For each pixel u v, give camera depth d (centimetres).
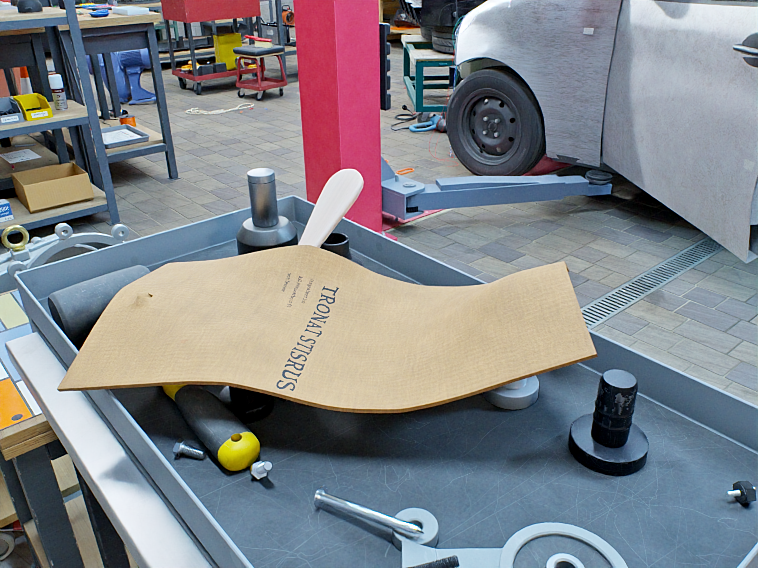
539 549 40.3
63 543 95.2
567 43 290.0
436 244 282.4
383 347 58.0
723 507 47.8
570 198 328.9
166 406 59.2
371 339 59.7
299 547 45.2
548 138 312.9
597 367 62.6
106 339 58.2
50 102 302.8
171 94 565.4
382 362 55.7
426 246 281.0
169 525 49.2
